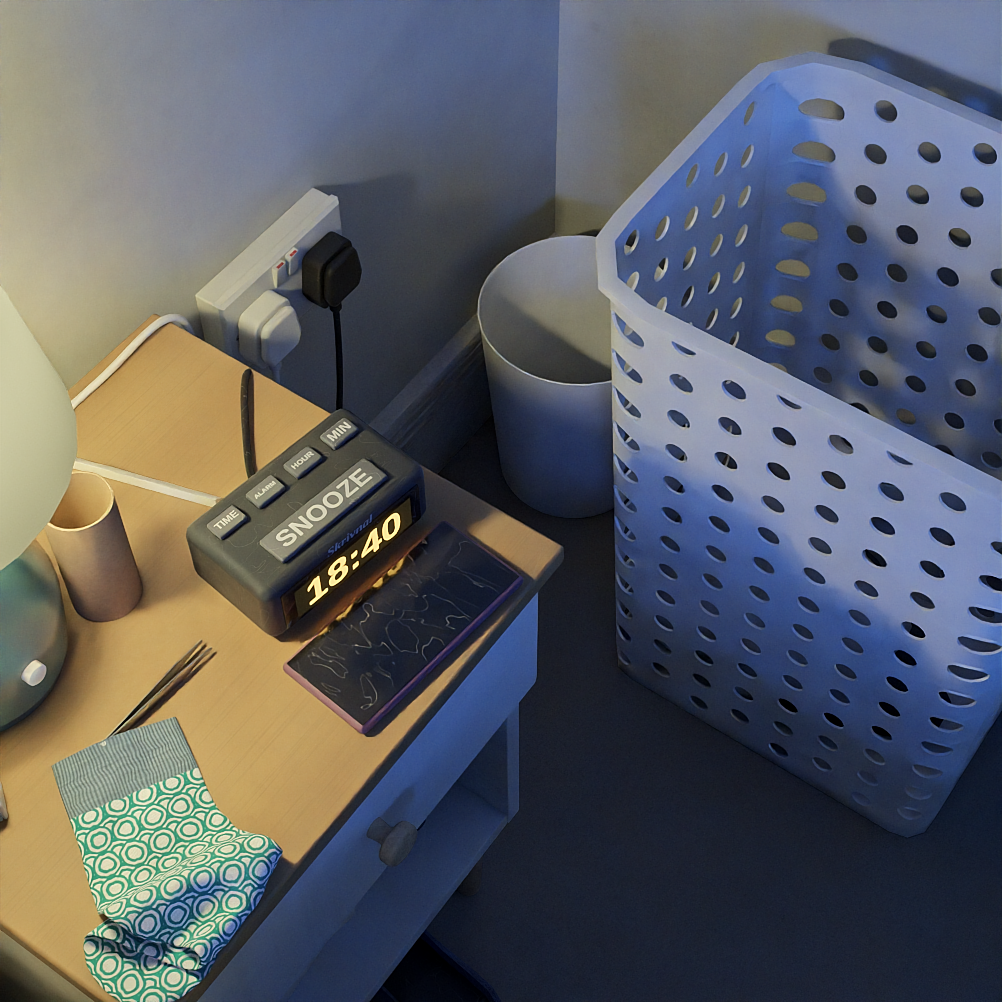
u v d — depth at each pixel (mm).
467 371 1816
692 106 1629
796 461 1289
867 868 1609
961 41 1402
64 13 1098
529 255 1749
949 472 1172
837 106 1524
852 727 1526
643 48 1616
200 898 1004
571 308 1818
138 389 1246
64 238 1201
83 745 1080
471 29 1527
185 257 1331
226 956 1005
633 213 1316
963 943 1566
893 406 1624
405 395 1746
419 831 1463
